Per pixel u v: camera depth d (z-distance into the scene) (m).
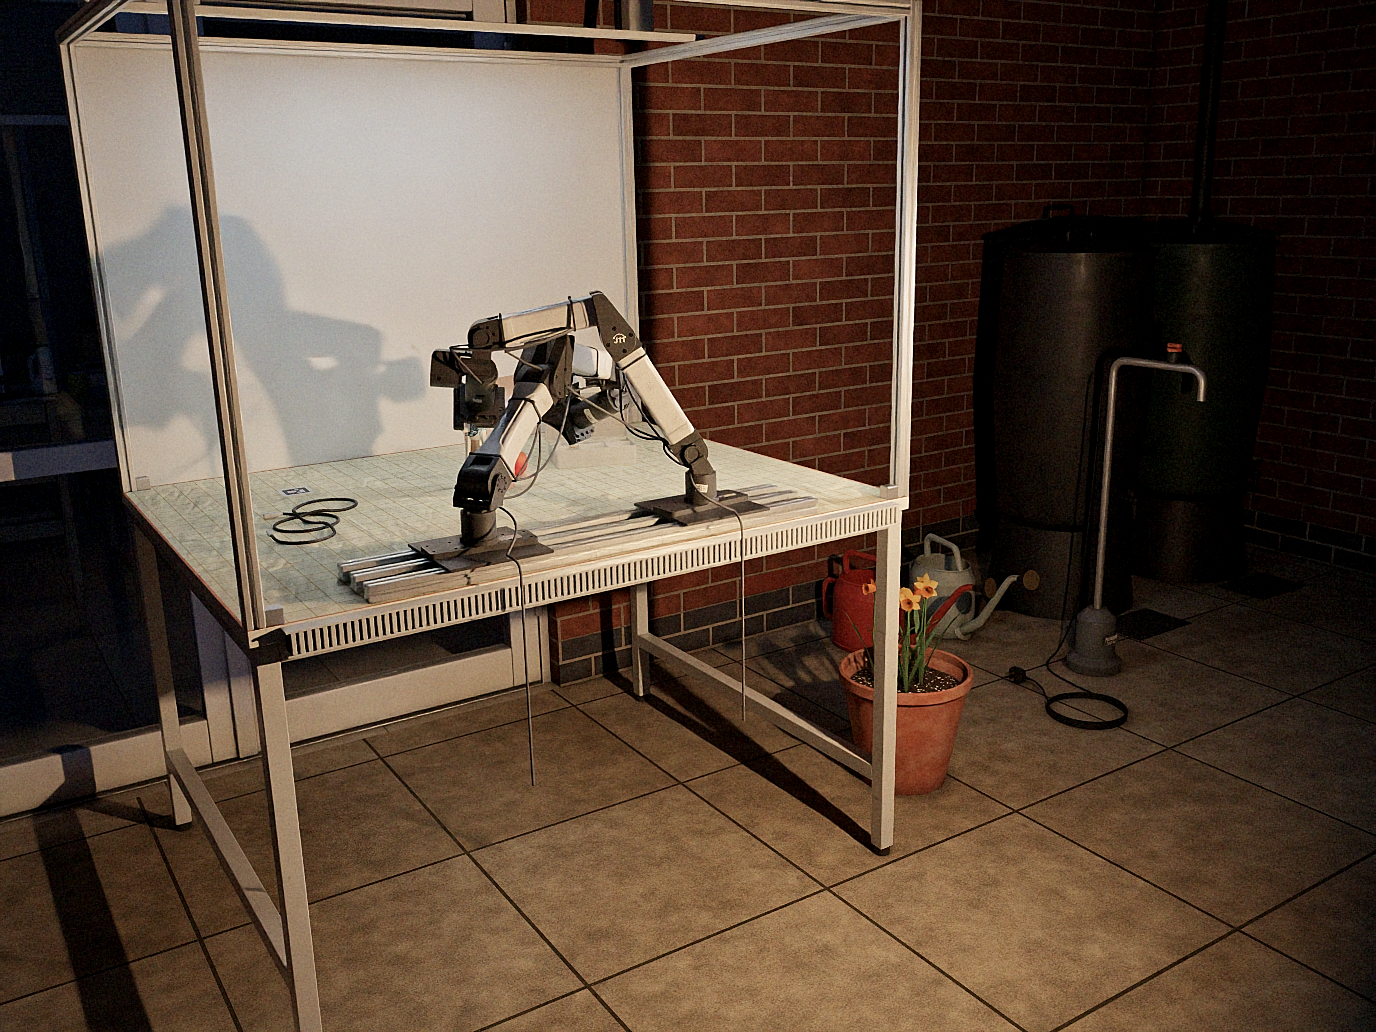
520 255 3.221
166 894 2.719
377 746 3.424
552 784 3.185
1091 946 2.469
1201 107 4.843
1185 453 4.563
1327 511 4.811
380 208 2.991
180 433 2.840
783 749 3.356
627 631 3.897
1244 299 4.396
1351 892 2.636
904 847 2.850
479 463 2.178
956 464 4.993
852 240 4.076
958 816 2.984
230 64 2.739
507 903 2.659
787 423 4.084
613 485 2.751
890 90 4.034
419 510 2.569
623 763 3.294
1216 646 4.027
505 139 3.133
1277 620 4.251
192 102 1.689
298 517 2.504
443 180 3.064
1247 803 3.018
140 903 2.686
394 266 3.040
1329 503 4.799
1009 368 4.230
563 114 3.207
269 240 2.862
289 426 2.977
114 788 3.201
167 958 2.491
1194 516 4.631
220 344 1.774
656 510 2.374
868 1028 2.243
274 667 1.921
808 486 2.706
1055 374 4.099
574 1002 2.331
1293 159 4.706
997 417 4.356
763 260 3.894
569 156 3.241
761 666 3.937
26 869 2.832
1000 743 3.366
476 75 3.056
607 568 2.182
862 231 4.091
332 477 2.884
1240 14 4.794
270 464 2.970
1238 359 4.441
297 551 2.293
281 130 2.827
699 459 2.352
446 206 3.082
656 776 3.217
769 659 3.994
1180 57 5.039
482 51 3.022
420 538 2.362
